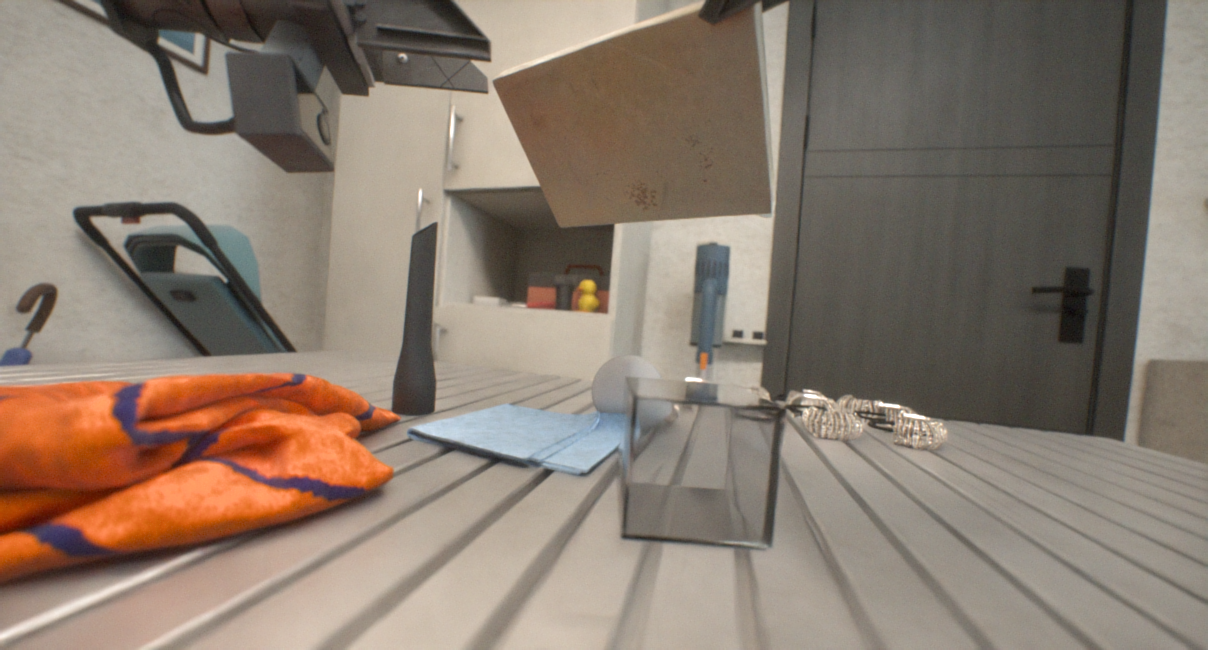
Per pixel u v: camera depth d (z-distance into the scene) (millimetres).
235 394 217
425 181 1117
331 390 289
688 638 145
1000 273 1106
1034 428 1085
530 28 1022
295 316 1740
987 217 1113
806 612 163
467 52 257
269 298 1627
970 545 236
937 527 249
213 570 158
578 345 992
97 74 1103
